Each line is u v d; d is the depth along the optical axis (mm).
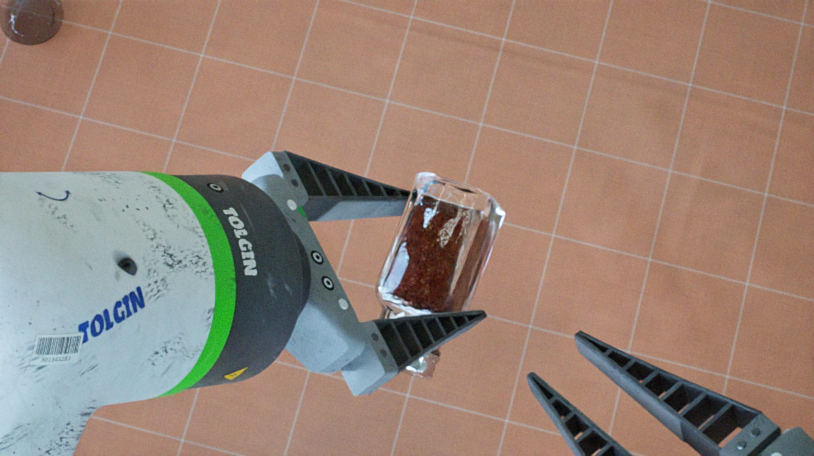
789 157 1317
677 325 1276
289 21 1346
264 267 938
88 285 843
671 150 1318
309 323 1007
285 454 1242
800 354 1270
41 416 851
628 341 1271
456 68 1336
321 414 1251
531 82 1333
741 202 1306
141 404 1252
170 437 1245
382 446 1245
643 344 1271
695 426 1047
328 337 1009
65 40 1339
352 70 1334
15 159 1308
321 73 1333
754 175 1313
